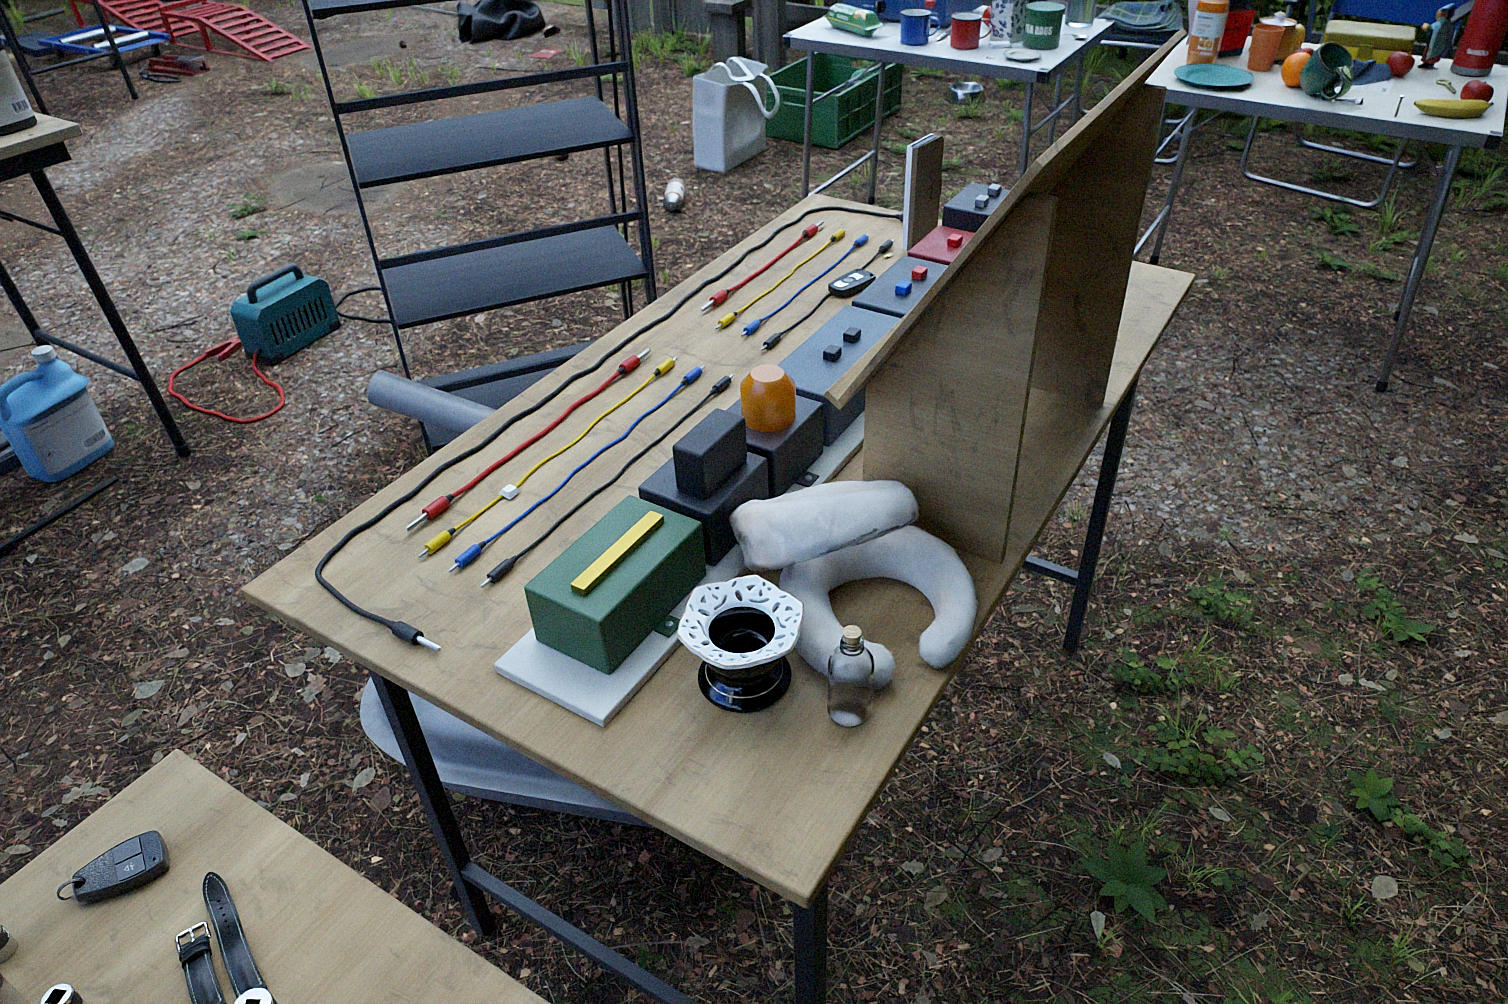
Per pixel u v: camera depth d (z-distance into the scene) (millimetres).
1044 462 1187
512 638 983
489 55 5443
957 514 1045
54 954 738
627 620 922
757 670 880
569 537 1100
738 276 1584
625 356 1399
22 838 1693
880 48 2822
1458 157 2309
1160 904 1552
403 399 1961
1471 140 2223
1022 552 1065
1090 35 2889
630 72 2102
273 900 769
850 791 838
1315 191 3712
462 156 2112
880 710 904
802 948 990
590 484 1173
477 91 2011
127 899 772
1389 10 3654
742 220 3639
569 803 1464
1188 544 2215
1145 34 3822
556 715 907
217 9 5791
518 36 5734
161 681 1966
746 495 1051
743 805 830
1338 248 3367
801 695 920
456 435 2443
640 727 895
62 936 749
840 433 1214
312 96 4975
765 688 907
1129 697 1886
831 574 996
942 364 955
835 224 1732
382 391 1965
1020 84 4774
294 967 727
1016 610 2071
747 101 3993
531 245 2512
